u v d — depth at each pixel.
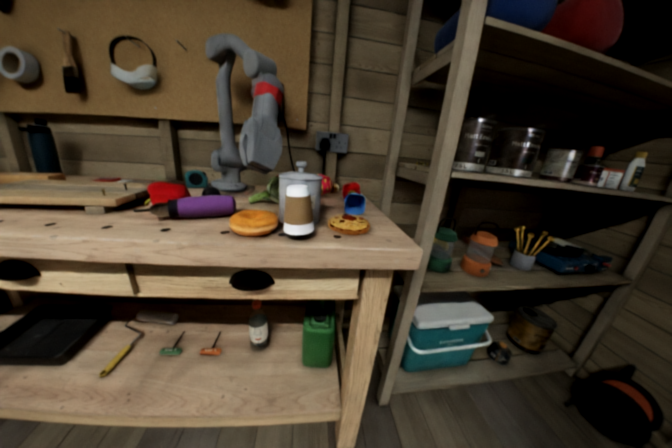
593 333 0.973
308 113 0.917
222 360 0.785
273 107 0.512
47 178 0.641
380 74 0.898
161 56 0.729
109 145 0.856
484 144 0.624
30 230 0.338
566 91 0.759
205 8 0.699
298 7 0.733
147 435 0.694
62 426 0.661
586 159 0.953
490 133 0.619
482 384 1.004
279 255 0.391
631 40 0.832
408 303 0.706
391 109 0.952
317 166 0.997
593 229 1.076
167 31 0.706
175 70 0.750
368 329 0.540
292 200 0.392
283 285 0.478
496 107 1.002
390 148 0.918
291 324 0.992
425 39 0.871
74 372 0.654
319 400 0.687
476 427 0.821
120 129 0.842
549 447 0.749
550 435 0.789
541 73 0.653
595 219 1.069
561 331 1.194
